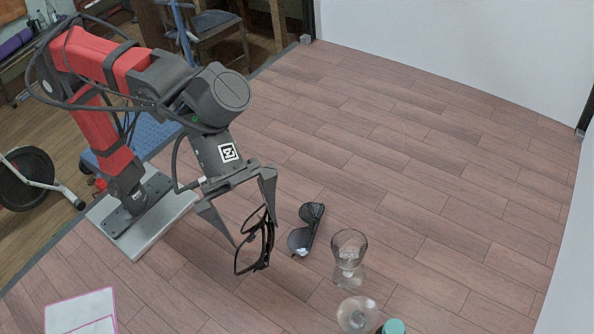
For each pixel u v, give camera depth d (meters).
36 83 3.280
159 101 0.461
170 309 0.714
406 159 0.926
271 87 1.176
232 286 0.740
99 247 0.825
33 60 0.463
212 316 0.700
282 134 1.025
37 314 0.711
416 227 0.794
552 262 0.697
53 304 0.726
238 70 2.929
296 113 1.079
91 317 0.705
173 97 0.495
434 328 0.645
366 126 1.018
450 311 0.663
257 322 0.686
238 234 0.822
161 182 0.908
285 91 1.155
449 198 0.836
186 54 2.306
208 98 0.447
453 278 0.707
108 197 0.904
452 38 1.041
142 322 0.697
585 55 0.803
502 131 0.965
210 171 0.503
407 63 1.199
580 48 0.801
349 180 0.897
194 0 2.743
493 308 0.654
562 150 0.901
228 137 0.514
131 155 0.758
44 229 2.026
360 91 1.124
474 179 0.865
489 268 0.710
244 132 1.044
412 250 0.758
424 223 0.799
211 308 0.711
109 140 0.698
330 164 0.937
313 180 0.907
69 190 2.225
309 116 1.065
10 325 0.690
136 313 0.711
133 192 0.814
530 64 0.932
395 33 1.152
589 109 0.864
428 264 0.733
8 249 1.940
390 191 0.865
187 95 0.469
